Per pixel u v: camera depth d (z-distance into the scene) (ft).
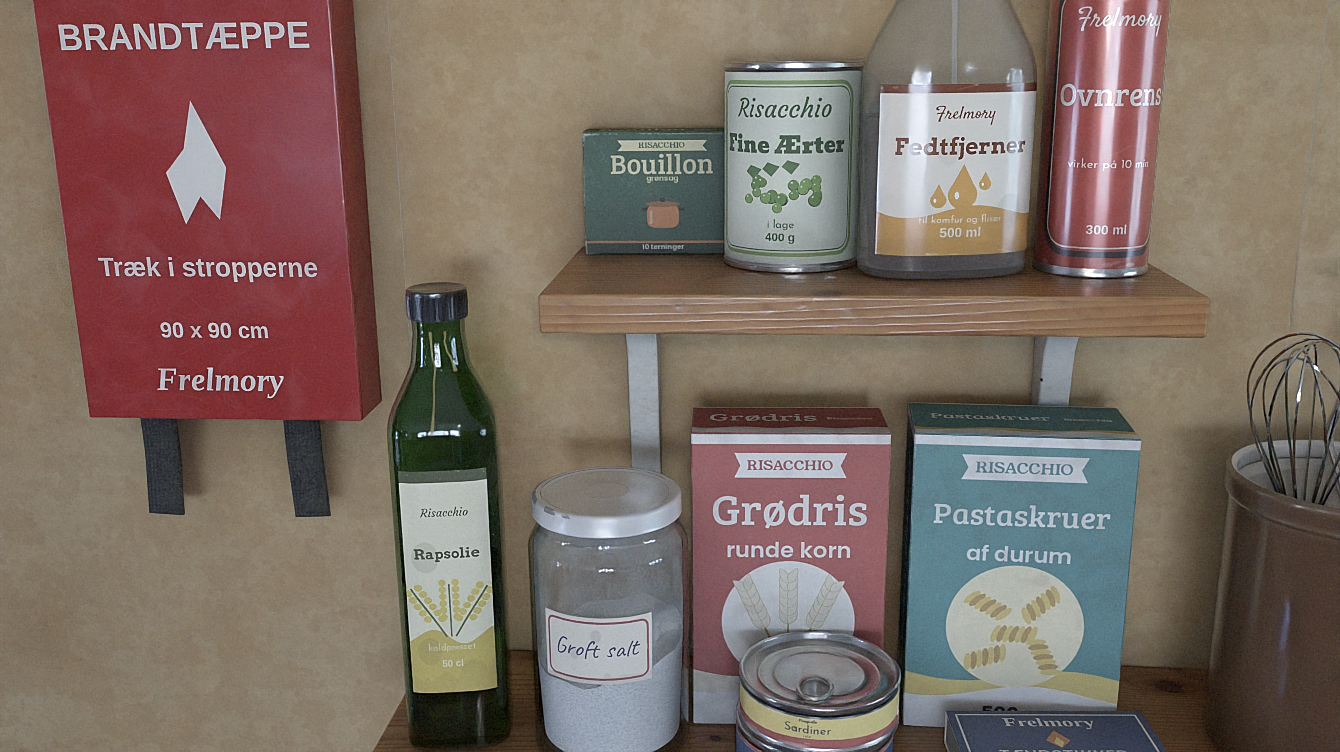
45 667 2.777
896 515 2.538
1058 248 2.071
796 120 2.057
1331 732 2.085
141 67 2.277
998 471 2.213
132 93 2.291
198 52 2.263
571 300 1.967
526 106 2.380
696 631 2.327
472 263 2.467
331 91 2.263
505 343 2.505
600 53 2.344
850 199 2.136
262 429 2.591
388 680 2.722
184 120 2.297
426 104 2.393
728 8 2.306
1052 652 2.288
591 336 2.488
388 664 2.712
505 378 2.524
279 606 2.695
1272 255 2.350
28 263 2.534
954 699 2.337
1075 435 2.189
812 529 2.266
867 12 2.290
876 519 2.256
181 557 2.681
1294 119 2.284
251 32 2.247
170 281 2.379
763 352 2.470
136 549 2.684
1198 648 2.565
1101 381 2.436
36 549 2.702
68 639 2.754
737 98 2.102
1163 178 2.328
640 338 2.374
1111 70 1.964
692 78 2.344
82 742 2.820
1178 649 2.569
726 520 2.268
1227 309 2.382
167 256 2.367
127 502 2.657
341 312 2.370
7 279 2.547
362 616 2.686
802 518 2.261
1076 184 2.027
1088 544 2.227
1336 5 2.229
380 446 2.582
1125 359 2.421
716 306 1.953
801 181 2.083
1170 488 2.482
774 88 2.051
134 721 2.796
